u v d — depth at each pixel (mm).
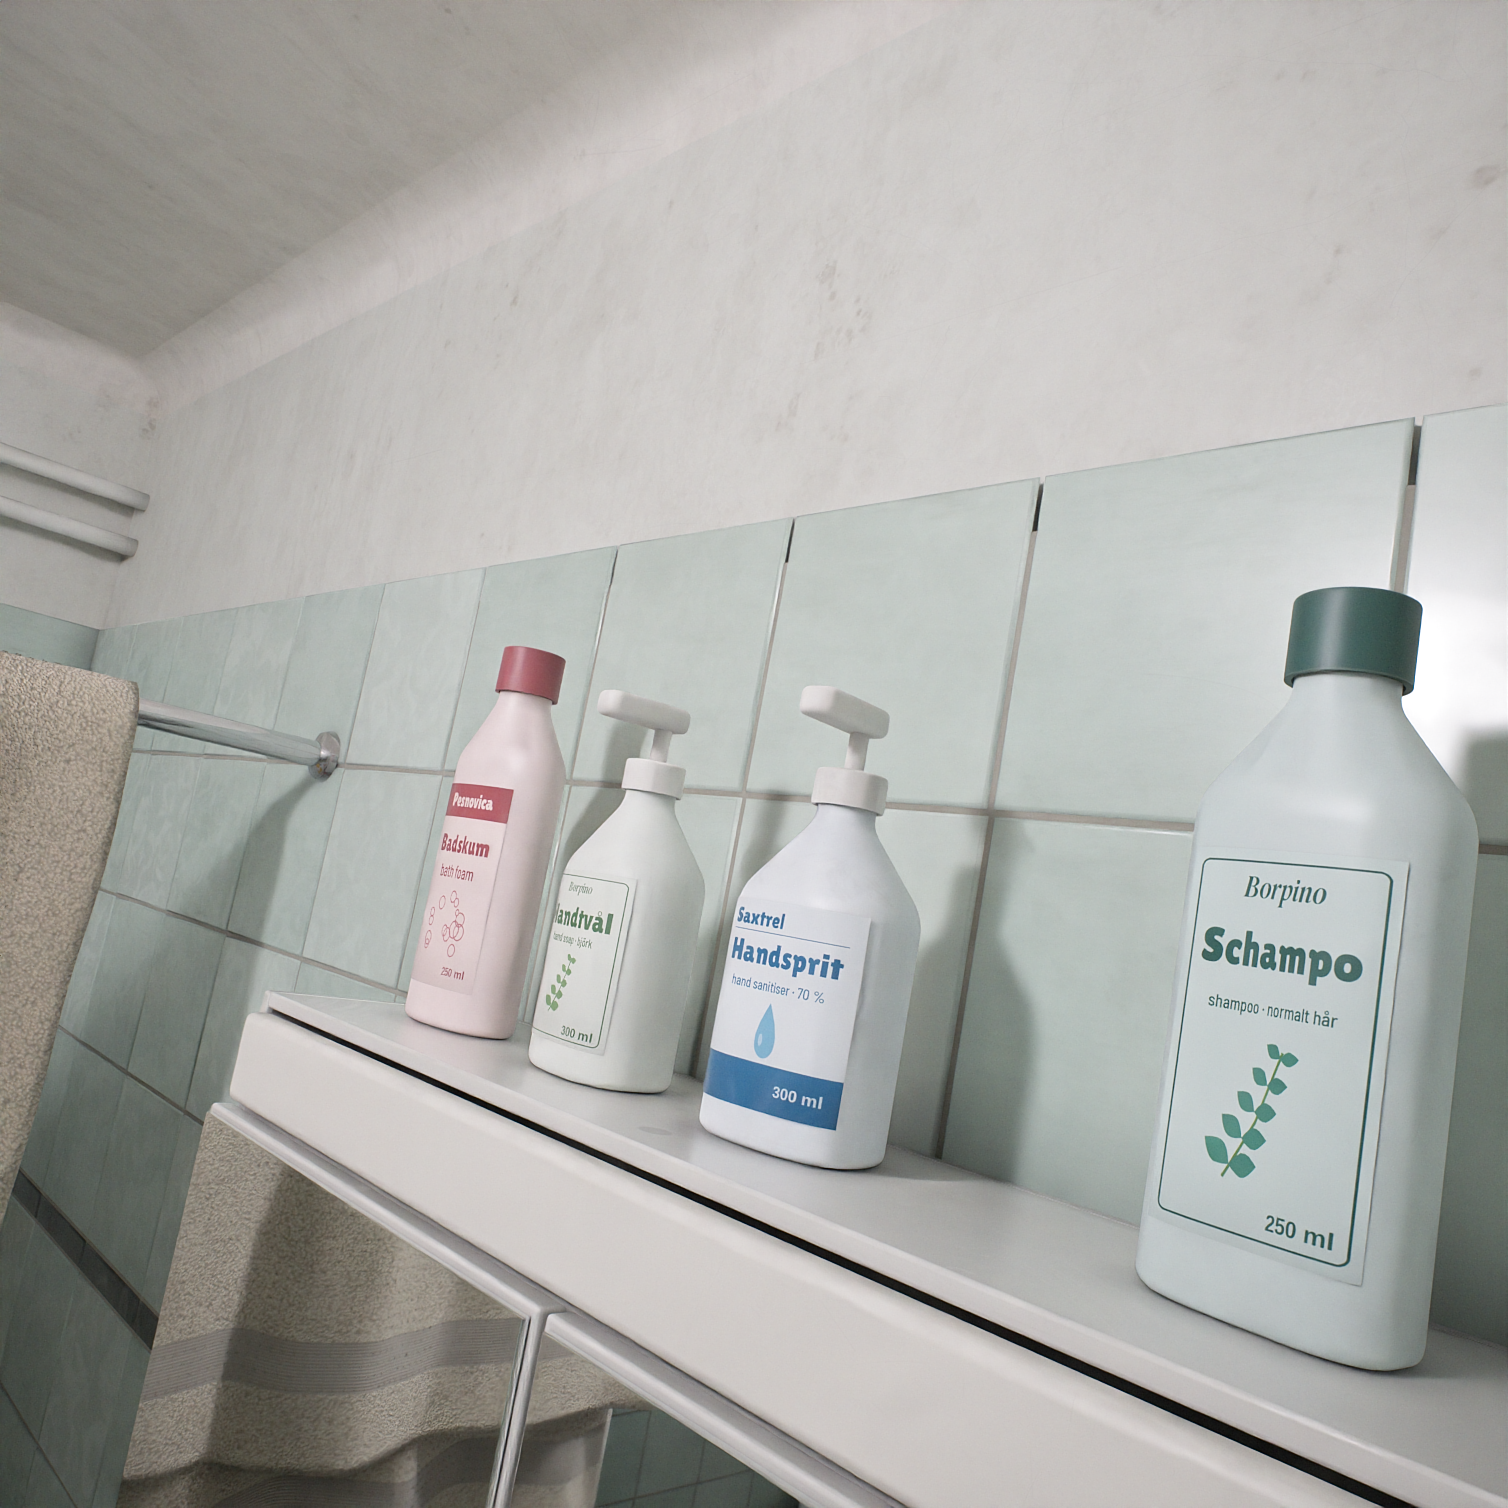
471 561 903
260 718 1103
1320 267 473
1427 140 453
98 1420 1022
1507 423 405
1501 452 404
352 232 1111
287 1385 508
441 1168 472
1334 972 314
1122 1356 283
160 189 1099
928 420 603
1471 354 425
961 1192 433
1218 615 464
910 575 580
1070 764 495
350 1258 495
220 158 1030
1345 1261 299
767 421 693
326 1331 496
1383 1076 303
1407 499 425
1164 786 464
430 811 851
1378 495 430
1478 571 402
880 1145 442
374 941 867
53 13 879
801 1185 394
